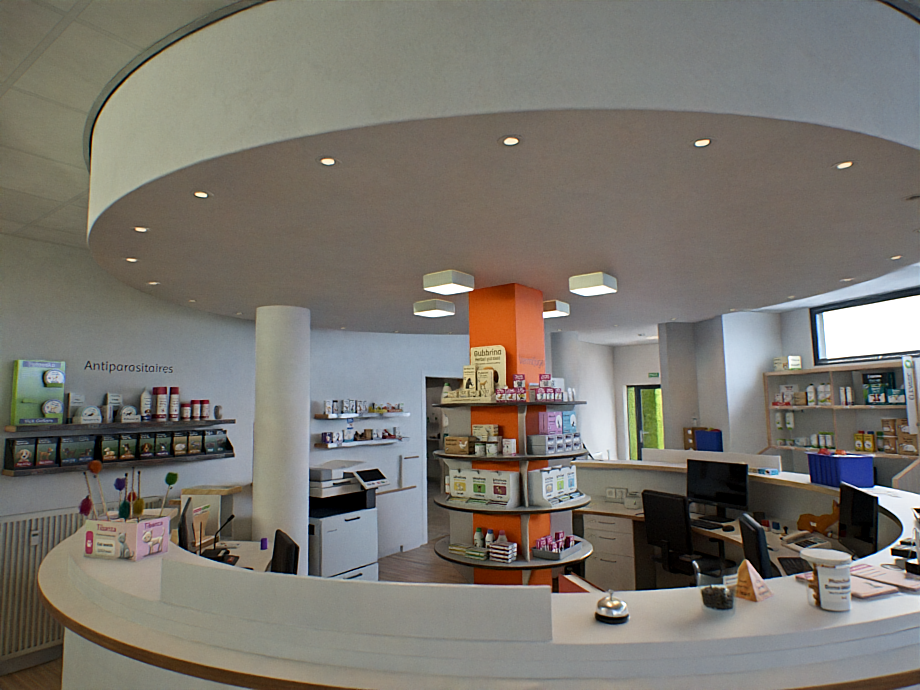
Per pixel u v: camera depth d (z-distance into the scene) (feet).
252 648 4.917
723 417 24.827
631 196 6.952
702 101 4.945
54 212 11.300
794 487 14.350
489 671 4.412
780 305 23.796
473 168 6.054
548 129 5.224
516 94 4.895
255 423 13.828
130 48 6.239
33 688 11.346
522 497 11.076
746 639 4.467
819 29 5.321
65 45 6.169
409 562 20.077
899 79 5.709
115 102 7.038
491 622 4.500
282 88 5.395
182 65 6.056
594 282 10.910
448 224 7.904
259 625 4.911
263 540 12.326
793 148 5.704
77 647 6.610
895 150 5.790
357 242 8.690
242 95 5.580
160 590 5.853
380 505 20.570
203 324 16.049
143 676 5.520
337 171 6.072
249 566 11.019
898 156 5.934
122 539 7.071
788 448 23.944
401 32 5.098
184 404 14.839
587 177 6.346
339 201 6.954
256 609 5.004
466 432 12.074
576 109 4.878
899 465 20.613
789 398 24.199
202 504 13.287
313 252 9.205
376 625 4.653
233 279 11.013
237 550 12.289
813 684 4.206
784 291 13.167
